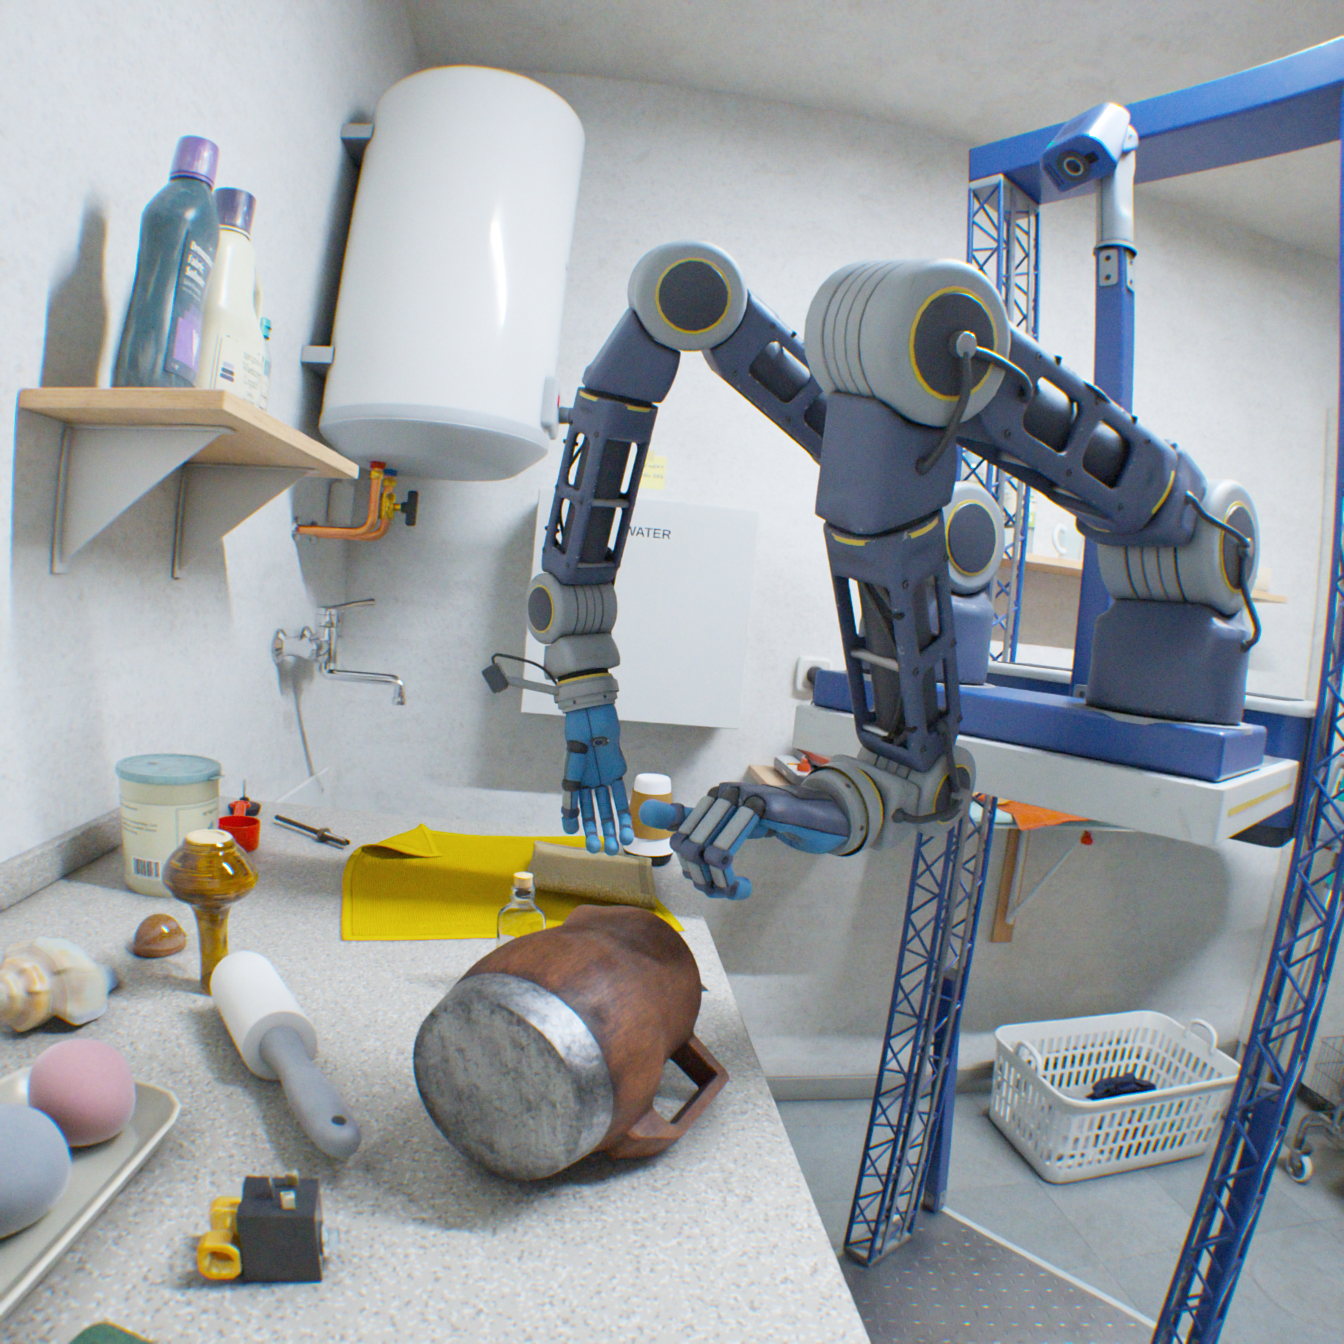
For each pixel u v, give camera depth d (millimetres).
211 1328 285
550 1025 405
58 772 750
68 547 721
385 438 1342
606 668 844
